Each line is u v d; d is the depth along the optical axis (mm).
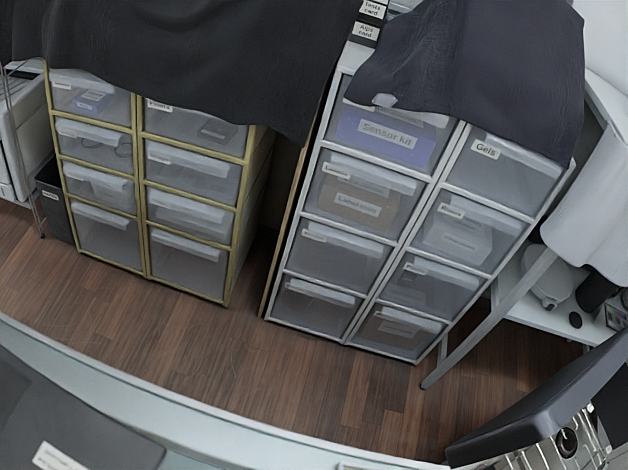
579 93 691
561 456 808
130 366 1295
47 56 829
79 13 787
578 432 856
